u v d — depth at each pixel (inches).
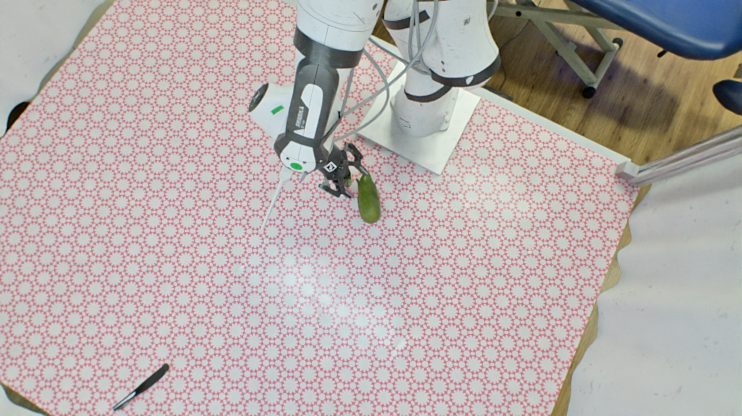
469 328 36.11
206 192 39.01
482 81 26.10
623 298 33.18
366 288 36.90
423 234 38.14
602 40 79.84
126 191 38.99
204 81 41.88
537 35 83.95
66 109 41.03
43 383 34.81
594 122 79.28
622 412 27.75
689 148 32.28
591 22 64.59
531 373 35.23
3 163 39.60
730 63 82.62
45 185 39.08
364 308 36.48
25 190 38.95
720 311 23.80
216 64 42.37
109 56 42.52
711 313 24.36
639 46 83.46
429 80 30.99
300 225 38.28
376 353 35.56
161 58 42.50
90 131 40.46
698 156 31.04
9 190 38.94
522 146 40.34
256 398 34.62
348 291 36.83
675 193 34.46
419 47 26.23
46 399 34.51
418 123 37.50
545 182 39.45
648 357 28.75
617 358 31.44
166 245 37.75
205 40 43.05
